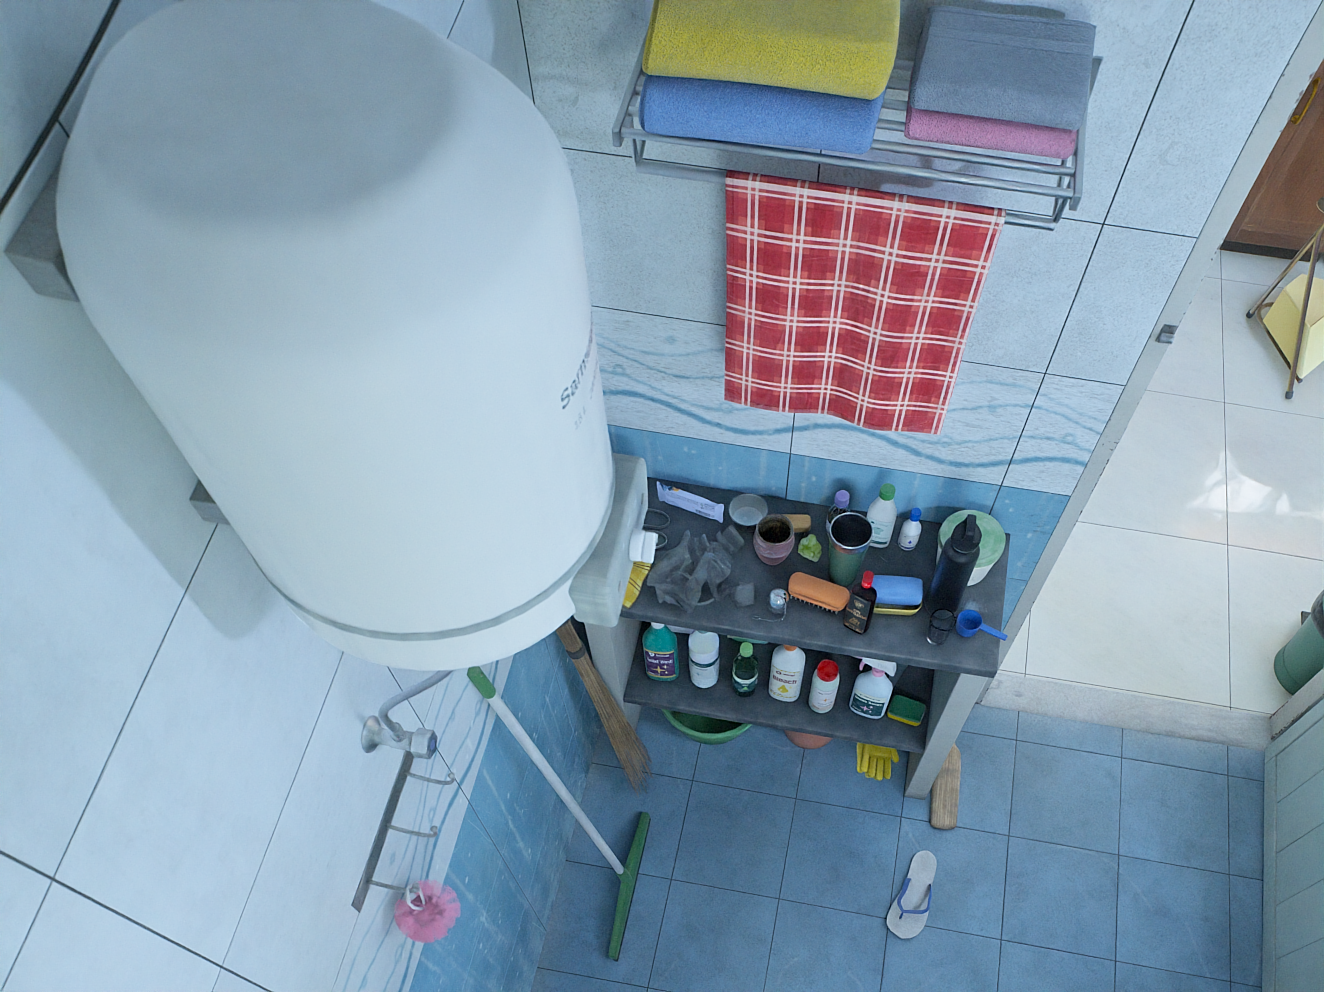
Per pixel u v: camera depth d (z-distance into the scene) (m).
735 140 1.263
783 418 2.026
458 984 1.928
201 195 0.582
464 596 0.827
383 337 0.604
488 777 1.883
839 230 1.449
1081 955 2.623
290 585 0.839
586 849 2.715
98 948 0.860
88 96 0.618
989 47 1.243
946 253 1.449
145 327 0.605
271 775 1.101
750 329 1.634
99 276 0.611
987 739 2.865
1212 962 2.621
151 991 0.948
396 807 1.459
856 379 1.690
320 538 0.743
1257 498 3.216
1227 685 2.945
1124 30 1.300
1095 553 3.121
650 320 1.864
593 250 1.748
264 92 0.616
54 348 0.703
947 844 2.737
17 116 0.664
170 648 0.889
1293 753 2.676
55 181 0.680
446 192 0.604
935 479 2.106
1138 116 1.386
